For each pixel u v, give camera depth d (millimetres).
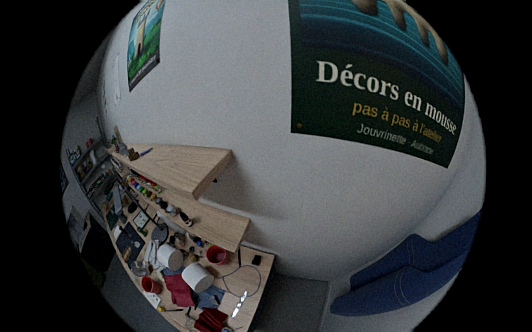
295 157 241
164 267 449
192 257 529
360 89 139
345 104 160
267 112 204
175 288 349
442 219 130
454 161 93
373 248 382
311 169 247
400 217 250
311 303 775
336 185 252
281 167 264
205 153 260
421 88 85
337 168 229
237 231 386
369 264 478
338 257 488
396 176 194
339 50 115
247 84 182
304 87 164
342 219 312
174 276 418
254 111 209
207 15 99
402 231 281
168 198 486
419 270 115
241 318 320
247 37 131
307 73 150
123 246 438
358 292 319
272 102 192
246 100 200
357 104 154
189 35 127
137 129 348
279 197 321
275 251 593
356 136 183
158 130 307
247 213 414
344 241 382
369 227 306
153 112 268
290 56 141
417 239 210
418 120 118
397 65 88
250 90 188
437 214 160
